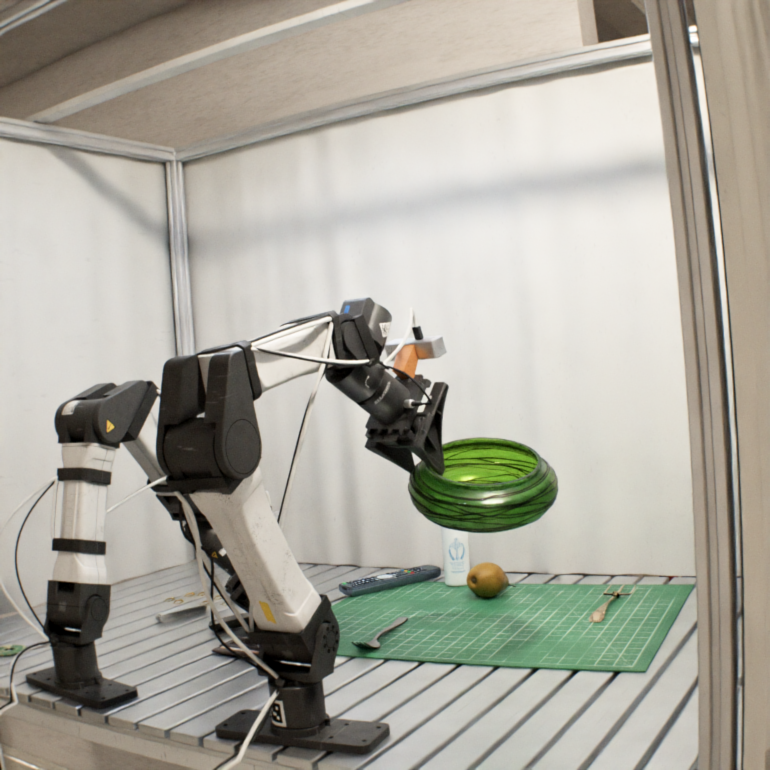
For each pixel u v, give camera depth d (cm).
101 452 127.8
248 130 201.1
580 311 170.3
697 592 75.0
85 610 122.4
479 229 179.5
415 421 122.2
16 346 176.4
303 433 104.0
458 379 183.7
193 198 215.5
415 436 120.4
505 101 174.7
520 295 176.0
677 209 73.9
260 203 205.3
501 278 178.0
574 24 171.2
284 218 202.6
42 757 276.2
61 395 185.7
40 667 134.4
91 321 193.8
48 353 183.6
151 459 140.1
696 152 72.8
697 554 74.8
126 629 155.9
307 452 203.2
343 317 111.5
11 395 174.4
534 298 174.2
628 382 167.4
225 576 196.1
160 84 228.6
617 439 168.9
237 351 92.0
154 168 212.0
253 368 95.5
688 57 72.8
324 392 200.1
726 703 74.0
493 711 107.3
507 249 177.1
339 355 109.6
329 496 200.8
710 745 74.9
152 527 206.3
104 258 198.6
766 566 86.1
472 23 182.4
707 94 76.0
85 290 192.5
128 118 235.3
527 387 176.5
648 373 164.5
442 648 133.7
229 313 212.4
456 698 114.1
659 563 165.5
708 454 74.6
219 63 217.9
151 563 204.7
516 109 173.5
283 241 203.1
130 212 205.2
